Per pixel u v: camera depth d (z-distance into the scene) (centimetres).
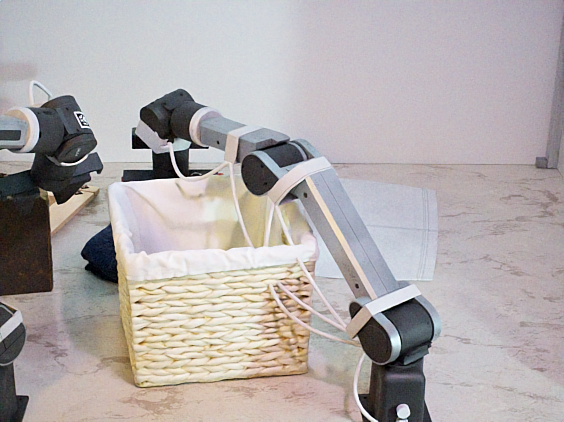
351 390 169.7
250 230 186.7
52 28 230.8
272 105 239.2
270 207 165.3
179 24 231.7
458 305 192.7
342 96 239.1
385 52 235.9
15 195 170.6
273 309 166.7
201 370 168.6
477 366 176.3
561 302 194.5
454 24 234.2
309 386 170.4
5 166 239.2
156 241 183.5
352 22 233.1
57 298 191.5
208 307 164.4
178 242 185.2
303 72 236.7
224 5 230.6
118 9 229.9
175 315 163.9
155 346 165.3
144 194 181.0
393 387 157.7
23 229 187.9
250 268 162.8
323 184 163.4
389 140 243.4
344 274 161.8
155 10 230.3
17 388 168.0
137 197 181.6
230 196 183.7
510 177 240.7
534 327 187.0
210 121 178.6
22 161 241.5
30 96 161.7
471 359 178.0
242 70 236.0
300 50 234.9
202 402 166.1
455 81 239.0
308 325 163.5
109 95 236.8
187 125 179.9
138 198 181.7
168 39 232.8
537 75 239.3
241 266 161.8
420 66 237.4
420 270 202.3
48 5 229.0
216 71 235.8
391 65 237.0
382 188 232.9
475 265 205.5
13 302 189.9
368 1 231.6
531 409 166.6
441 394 169.4
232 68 235.7
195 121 178.9
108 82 235.7
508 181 238.8
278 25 232.7
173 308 163.4
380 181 237.2
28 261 190.3
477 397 168.9
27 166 239.5
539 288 198.6
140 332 164.2
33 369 172.5
